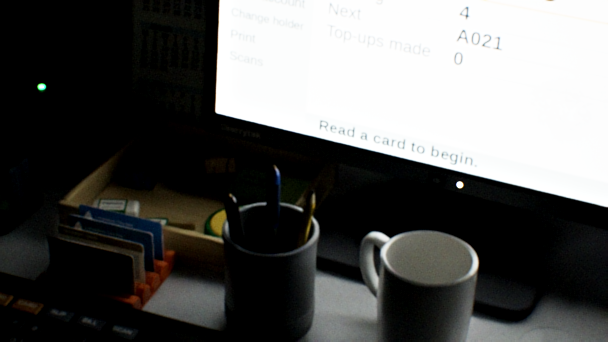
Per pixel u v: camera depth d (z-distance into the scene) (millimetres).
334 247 1127
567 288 1103
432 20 1039
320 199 1210
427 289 947
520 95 1033
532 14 1000
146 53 1290
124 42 1345
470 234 1151
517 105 1037
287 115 1138
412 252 1020
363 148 1117
